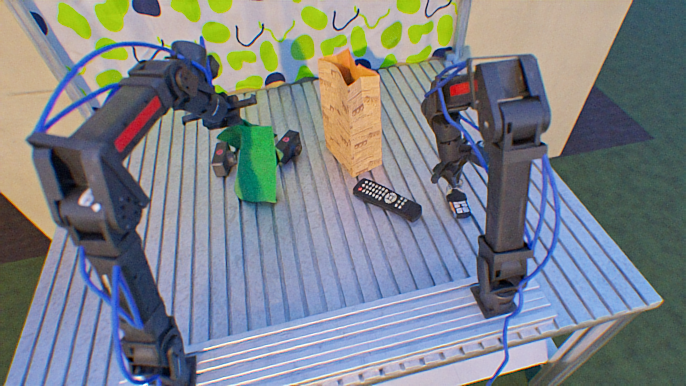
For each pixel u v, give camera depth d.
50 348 0.811
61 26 1.133
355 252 0.925
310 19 1.279
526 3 1.432
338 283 0.887
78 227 0.495
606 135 2.201
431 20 1.372
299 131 1.235
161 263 0.934
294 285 0.876
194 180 1.116
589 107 2.372
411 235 0.963
